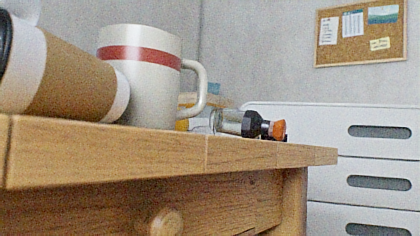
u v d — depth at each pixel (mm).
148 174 189
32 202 190
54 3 1409
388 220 900
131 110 280
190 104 1563
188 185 312
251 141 297
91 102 223
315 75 1798
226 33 2165
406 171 902
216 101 1843
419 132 904
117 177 170
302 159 413
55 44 202
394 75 1582
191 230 316
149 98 285
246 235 413
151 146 191
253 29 2052
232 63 2112
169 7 2024
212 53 2212
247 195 411
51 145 141
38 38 193
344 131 952
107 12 1639
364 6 1685
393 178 920
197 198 324
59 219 204
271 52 1963
